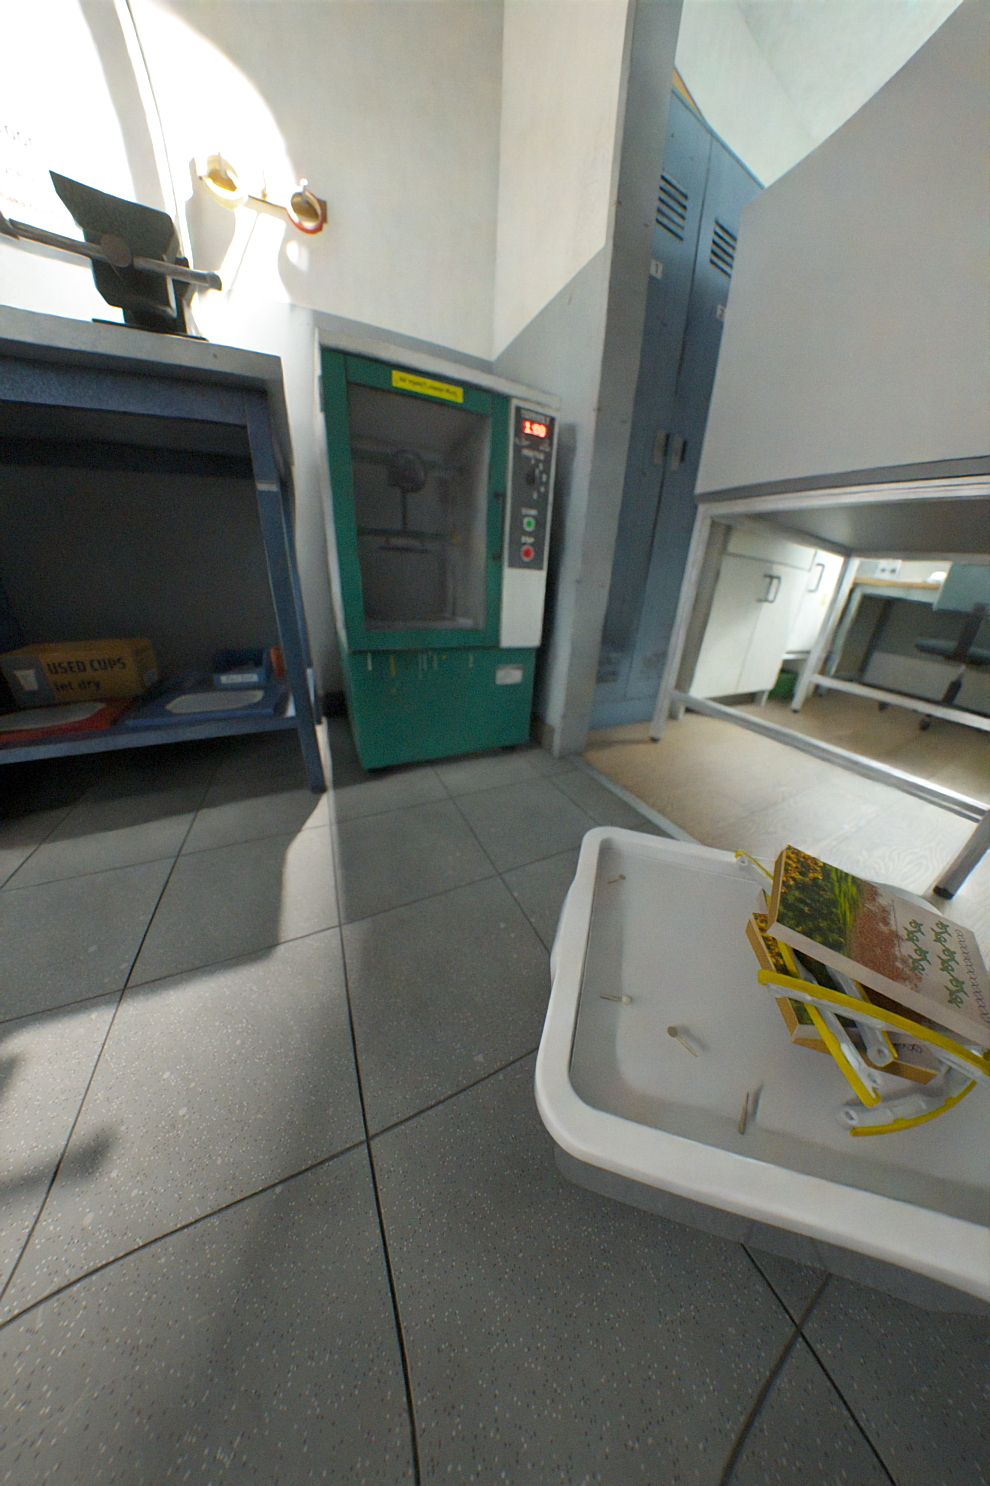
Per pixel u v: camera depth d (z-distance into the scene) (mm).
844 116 1252
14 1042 378
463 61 833
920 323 568
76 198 371
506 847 793
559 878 717
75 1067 368
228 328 878
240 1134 340
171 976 483
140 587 1018
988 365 511
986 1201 186
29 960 470
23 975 450
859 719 1849
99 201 379
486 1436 202
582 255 764
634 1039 284
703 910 412
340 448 677
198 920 570
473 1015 475
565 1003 285
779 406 811
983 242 486
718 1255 280
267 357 542
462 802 942
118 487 908
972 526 865
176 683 1016
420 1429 203
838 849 835
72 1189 283
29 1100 334
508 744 1190
